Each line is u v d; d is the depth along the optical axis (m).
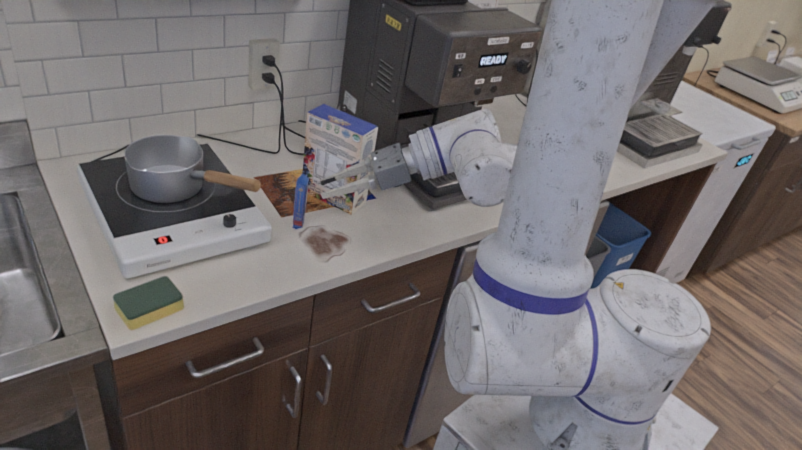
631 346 0.808
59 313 0.972
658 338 0.791
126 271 1.032
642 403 0.858
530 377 0.796
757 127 2.324
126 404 1.046
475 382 0.789
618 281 0.876
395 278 1.297
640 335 0.796
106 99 1.301
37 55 1.176
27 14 1.126
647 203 2.211
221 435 1.262
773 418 2.268
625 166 1.746
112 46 1.245
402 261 1.250
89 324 0.964
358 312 1.291
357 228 1.289
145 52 1.291
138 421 1.089
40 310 1.222
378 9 1.360
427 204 1.381
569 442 0.957
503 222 0.771
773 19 2.936
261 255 1.167
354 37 1.467
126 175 1.213
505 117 1.883
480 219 1.396
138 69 1.303
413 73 1.310
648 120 1.880
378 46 1.394
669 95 1.931
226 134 1.515
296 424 1.410
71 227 1.141
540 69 0.687
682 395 2.286
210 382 1.142
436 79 1.251
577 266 0.762
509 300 0.756
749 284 2.959
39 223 1.136
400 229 1.312
